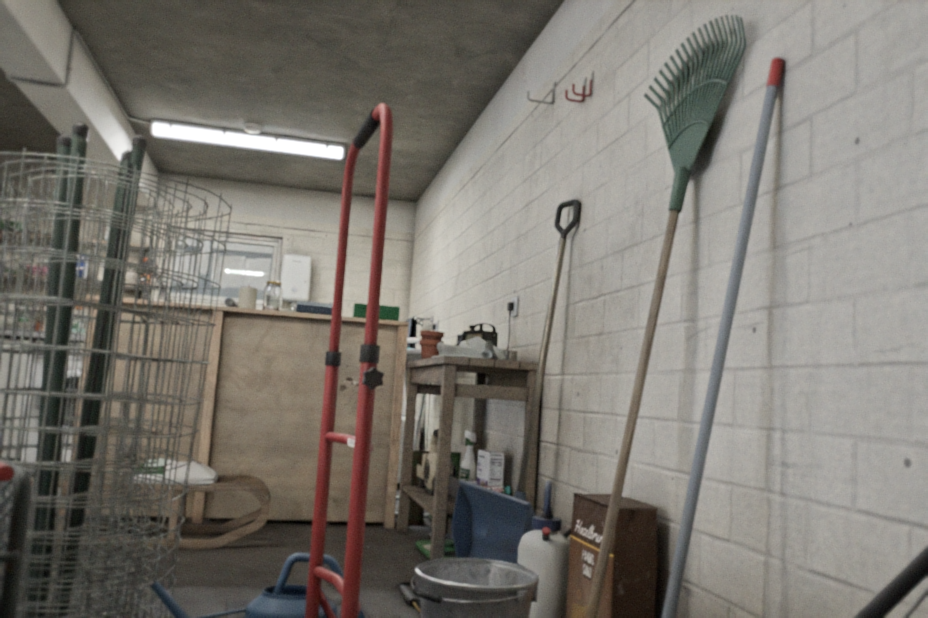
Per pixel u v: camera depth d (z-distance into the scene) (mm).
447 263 5097
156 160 5907
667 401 2024
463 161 4881
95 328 2007
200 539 3046
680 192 1925
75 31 3697
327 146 5160
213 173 6175
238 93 4420
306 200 6490
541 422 2985
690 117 1978
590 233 2660
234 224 6338
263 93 4395
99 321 2008
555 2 3184
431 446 3563
